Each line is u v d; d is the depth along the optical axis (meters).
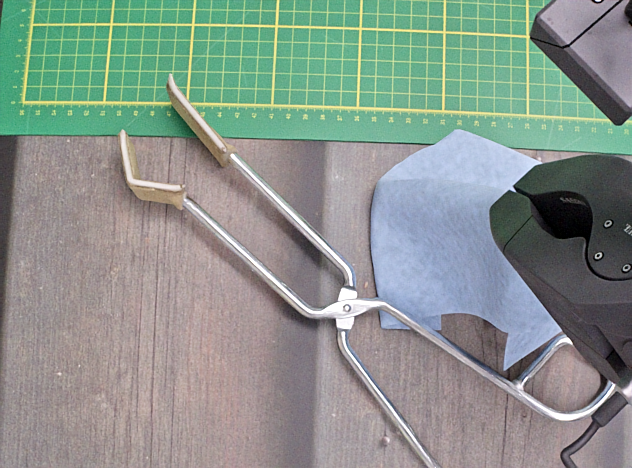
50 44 0.673
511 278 0.557
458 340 0.659
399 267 0.653
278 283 0.636
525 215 0.484
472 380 0.656
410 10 0.677
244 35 0.674
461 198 0.582
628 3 0.332
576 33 0.340
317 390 0.655
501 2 0.678
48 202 0.665
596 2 0.340
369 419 0.653
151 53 0.672
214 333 0.658
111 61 0.672
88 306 0.659
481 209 0.565
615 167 0.463
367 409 0.654
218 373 0.655
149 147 0.669
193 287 0.660
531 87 0.672
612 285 0.421
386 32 0.675
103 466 0.649
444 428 0.653
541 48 0.360
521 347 0.628
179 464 0.650
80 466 0.649
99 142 0.669
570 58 0.344
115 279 0.660
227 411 0.653
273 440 0.652
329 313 0.637
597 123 0.670
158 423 0.652
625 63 0.339
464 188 0.587
